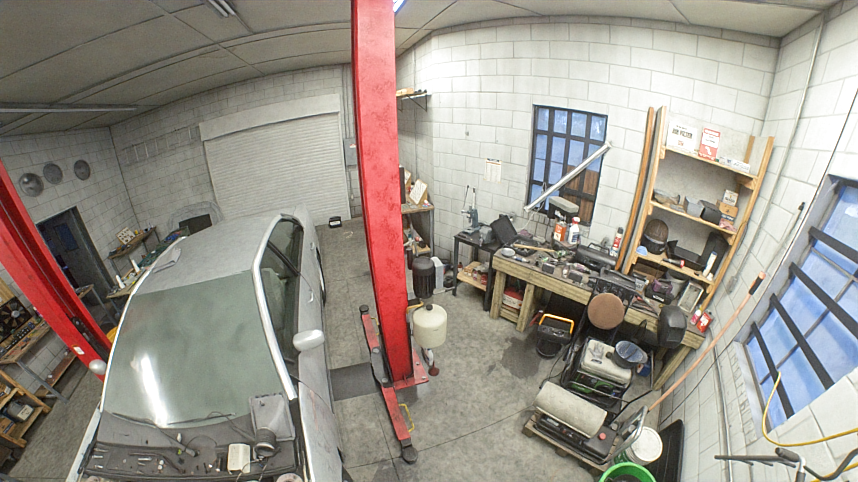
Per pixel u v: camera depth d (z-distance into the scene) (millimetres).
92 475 505
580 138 2308
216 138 4016
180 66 1880
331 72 4333
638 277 2002
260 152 4536
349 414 2061
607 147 2059
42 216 1483
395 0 1652
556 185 2578
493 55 2406
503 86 2521
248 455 926
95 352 1135
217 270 1511
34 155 1285
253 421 1044
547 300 3247
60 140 1676
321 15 1829
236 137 4192
